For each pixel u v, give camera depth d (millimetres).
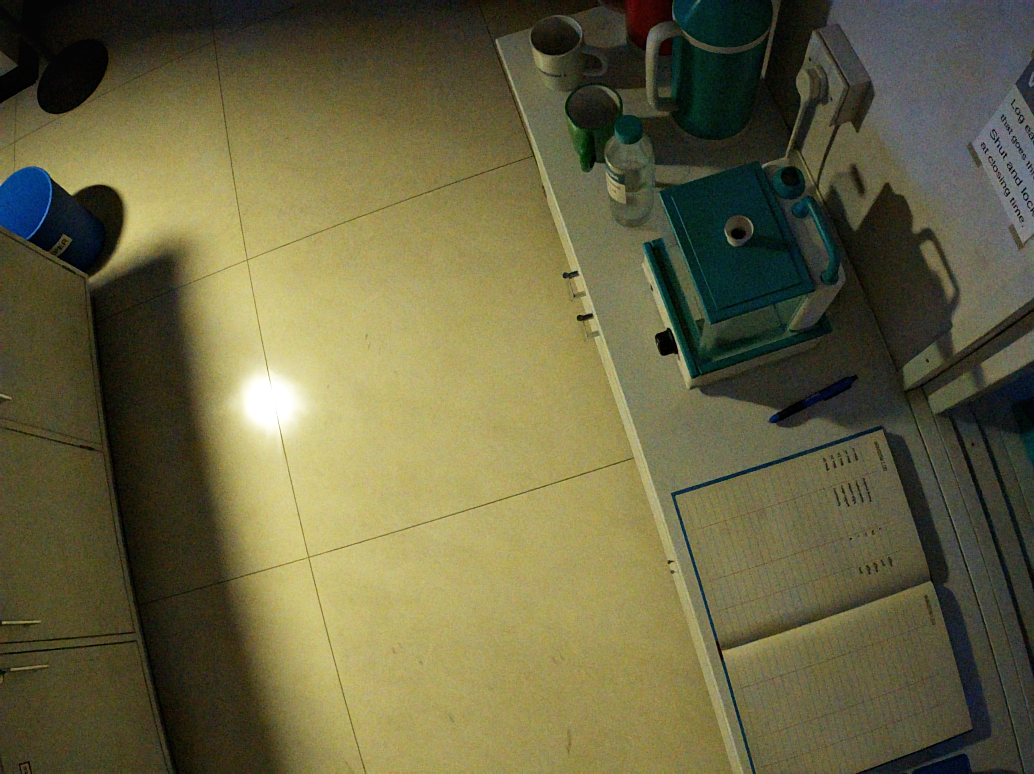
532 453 1730
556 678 1611
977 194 648
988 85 566
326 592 1732
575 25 1079
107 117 2174
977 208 656
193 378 1911
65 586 1494
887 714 874
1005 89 544
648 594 1621
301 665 1703
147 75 2185
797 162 1067
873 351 991
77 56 2233
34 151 2204
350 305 1883
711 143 1070
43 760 1234
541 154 1133
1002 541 906
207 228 2008
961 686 864
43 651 1356
